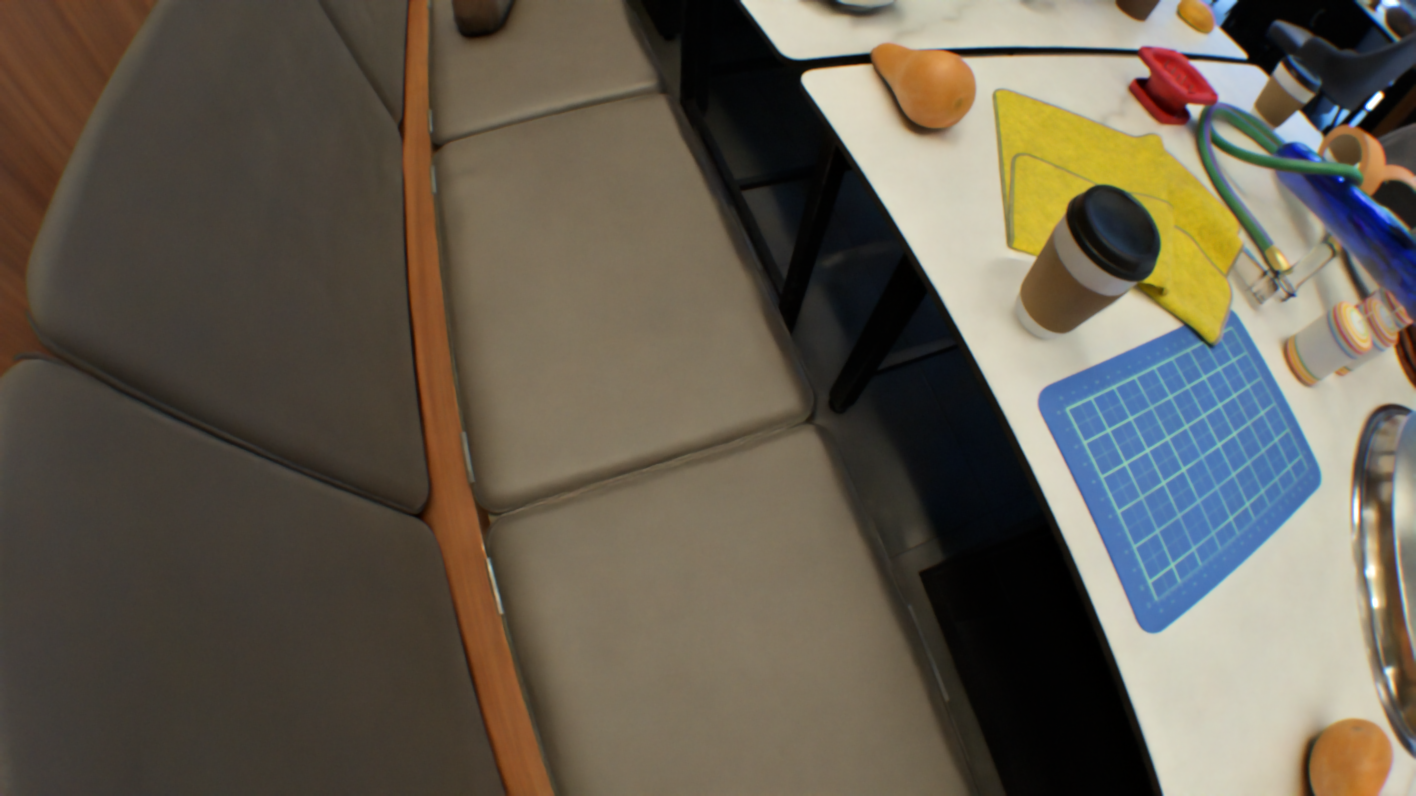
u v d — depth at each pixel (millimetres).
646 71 898
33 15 146
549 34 949
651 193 775
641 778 470
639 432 624
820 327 1223
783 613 551
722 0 1555
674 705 507
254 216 359
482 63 899
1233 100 585
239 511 267
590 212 760
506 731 492
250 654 233
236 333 309
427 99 875
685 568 565
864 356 930
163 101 260
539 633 525
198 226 288
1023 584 664
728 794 471
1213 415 356
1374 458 338
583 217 755
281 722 233
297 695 255
